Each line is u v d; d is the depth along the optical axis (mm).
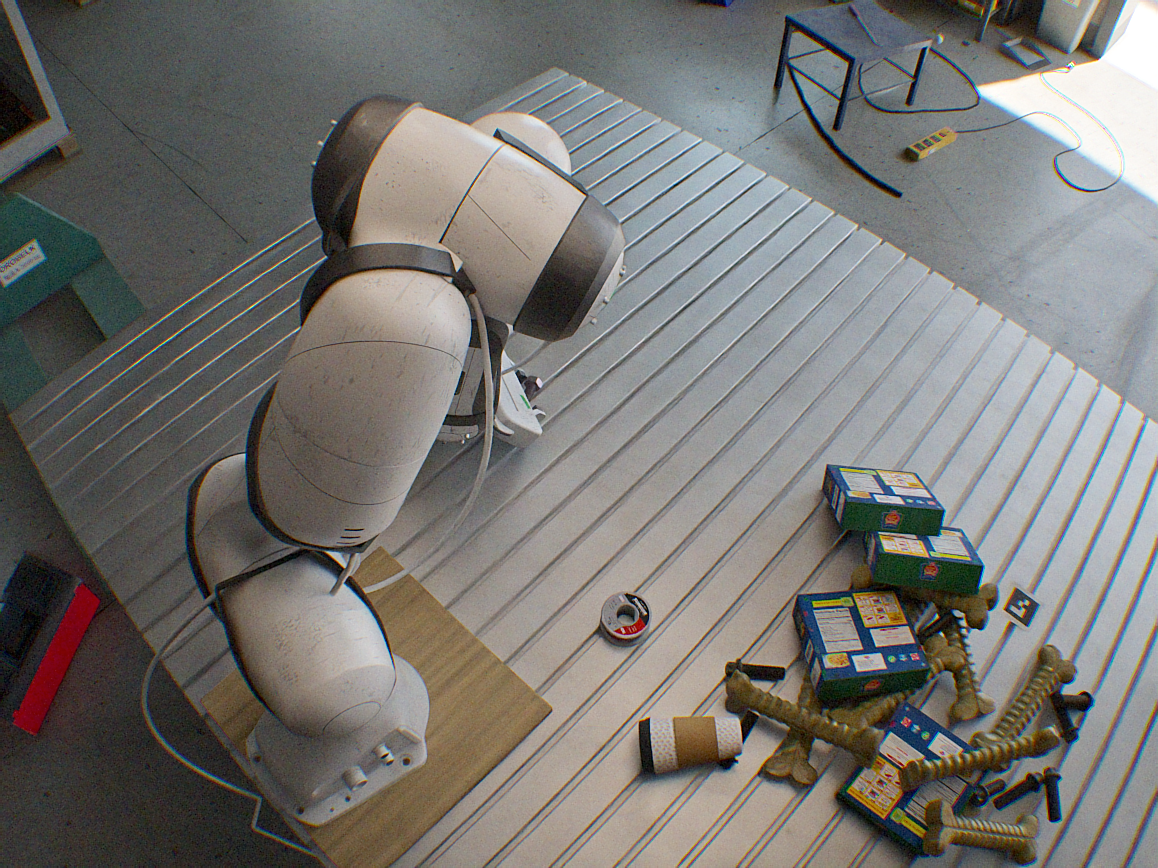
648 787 862
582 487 1105
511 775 870
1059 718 879
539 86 1664
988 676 929
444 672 926
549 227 499
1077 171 2985
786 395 1186
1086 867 776
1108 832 796
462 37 3409
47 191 2835
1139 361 2359
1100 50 3639
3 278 2211
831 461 1119
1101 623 963
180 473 1093
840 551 1037
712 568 1029
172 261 2558
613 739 907
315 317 473
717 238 1383
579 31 3442
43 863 1445
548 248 500
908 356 1235
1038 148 3061
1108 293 2546
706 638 980
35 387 2159
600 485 1093
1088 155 3070
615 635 938
